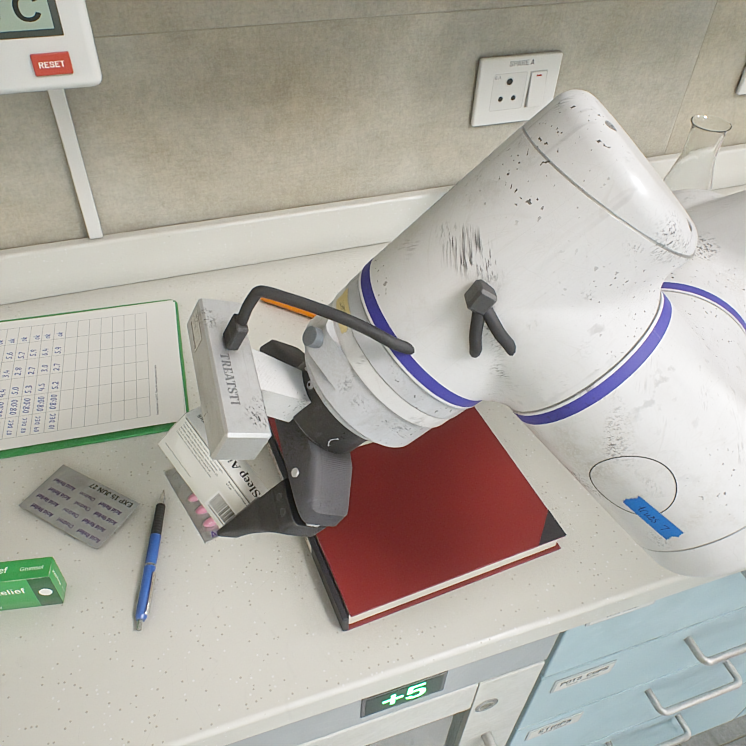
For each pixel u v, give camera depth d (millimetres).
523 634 599
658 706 933
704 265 418
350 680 557
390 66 855
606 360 329
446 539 627
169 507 669
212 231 903
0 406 748
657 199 291
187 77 786
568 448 363
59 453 711
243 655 569
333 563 606
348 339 364
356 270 958
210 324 376
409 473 680
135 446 722
